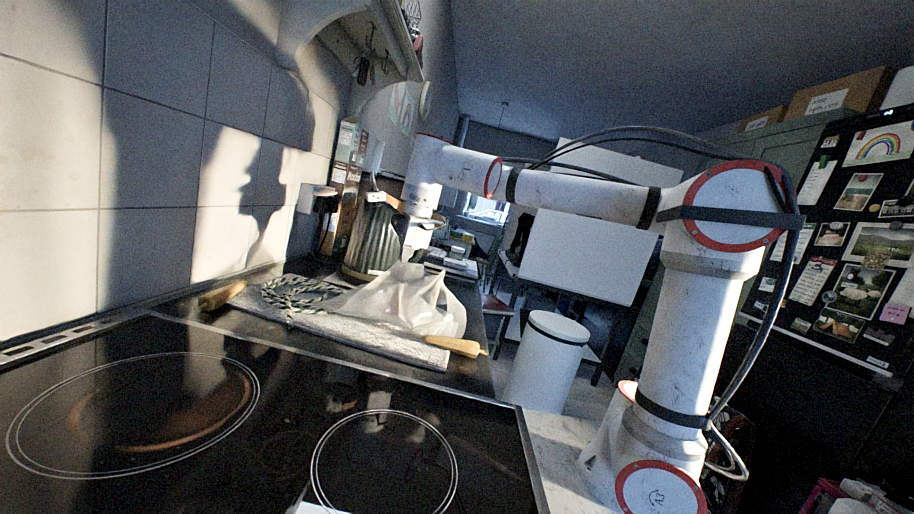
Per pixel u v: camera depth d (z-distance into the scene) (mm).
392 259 864
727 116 2784
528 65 2853
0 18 282
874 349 1063
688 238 421
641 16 1866
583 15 1996
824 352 1251
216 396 351
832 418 1125
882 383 1064
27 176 329
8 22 288
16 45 297
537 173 641
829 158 1357
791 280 1388
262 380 395
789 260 363
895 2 1340
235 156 617
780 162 1709
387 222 832
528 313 1894
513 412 466
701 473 1471
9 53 294
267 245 803
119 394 319
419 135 611
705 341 422
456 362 597
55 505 217
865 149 1232
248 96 609
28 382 304
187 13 451
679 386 438
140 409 309
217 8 503
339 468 306
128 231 450
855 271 1162
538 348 1667
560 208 633
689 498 432
